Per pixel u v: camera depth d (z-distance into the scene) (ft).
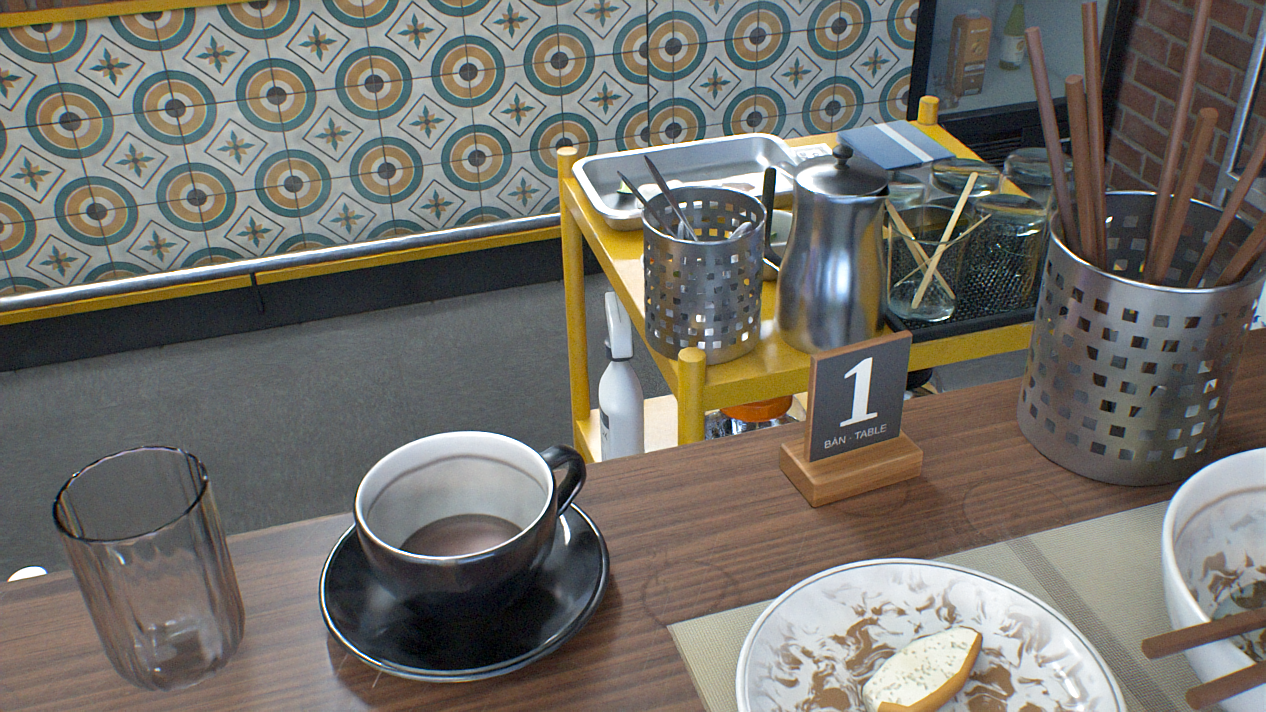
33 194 8.184
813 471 2.209
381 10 8.199
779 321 3.778
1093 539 2.128
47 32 7.677
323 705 1.863
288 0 7.992
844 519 2.188
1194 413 2.411
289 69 8.231
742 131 9.486
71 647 1.970
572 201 4.686
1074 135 1.936
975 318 3.826
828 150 4.949
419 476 2.061
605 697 1.865
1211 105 9.498
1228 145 7.050
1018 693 1.823
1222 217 2.202
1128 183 10.621
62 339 8.779
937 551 2.116
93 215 8.376
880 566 1.999
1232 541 1.945
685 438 3.706
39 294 8.349
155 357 8.914
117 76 7.937
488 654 1.890
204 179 8.465
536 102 8.867
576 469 2.059
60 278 8.546
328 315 9.291
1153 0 9.914
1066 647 1.863
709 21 8.920
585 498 2.249
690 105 9.237
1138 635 1.943
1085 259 2.105
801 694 1.828
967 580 1.976
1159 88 10.037
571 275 5.035
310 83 8.322
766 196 3.817
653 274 3.617
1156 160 10.235
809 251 3.585
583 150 9.181
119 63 7.898
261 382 8.624
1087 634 1.947
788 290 3.683
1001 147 11.253
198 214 8.586
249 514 7.460
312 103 8.399
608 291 4.818
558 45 8.696
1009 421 2.417
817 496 2.198
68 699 1.882
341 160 8.677
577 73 8.839
